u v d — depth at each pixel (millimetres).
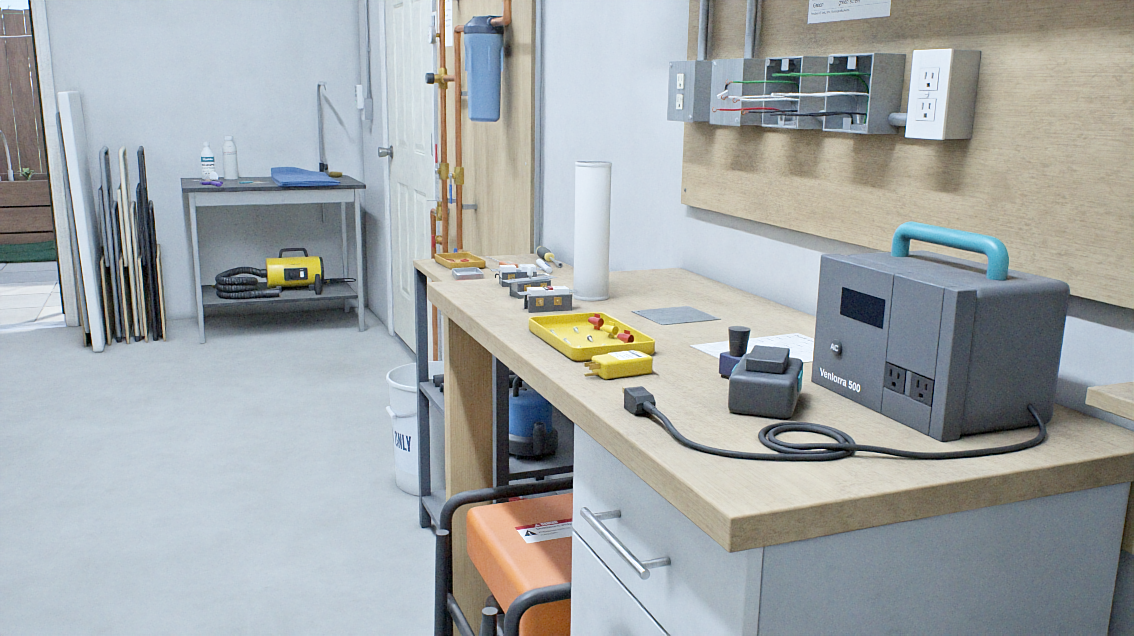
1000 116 1239
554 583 1571
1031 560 1043
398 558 2696
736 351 1267
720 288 1882
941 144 1337
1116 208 1096
